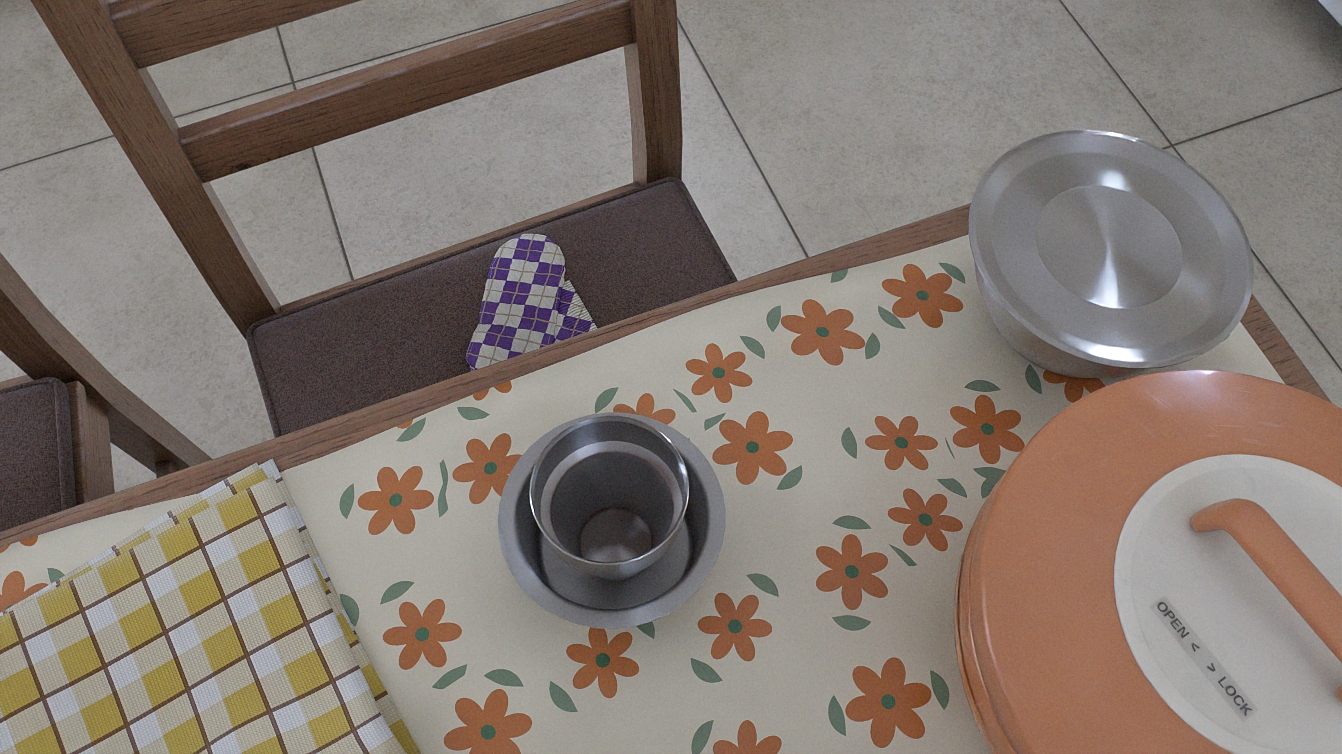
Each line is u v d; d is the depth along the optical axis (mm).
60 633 482
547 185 1537
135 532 509
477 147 1569
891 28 1682
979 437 539
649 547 508
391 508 520
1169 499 412
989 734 420
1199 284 510
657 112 932
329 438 537
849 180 1545
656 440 459
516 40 825
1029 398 549
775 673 485
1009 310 498
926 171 1553
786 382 552
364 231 1500
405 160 1557
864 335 565
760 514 520
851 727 474
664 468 471
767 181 1543
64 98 1611
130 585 493
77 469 883
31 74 1634
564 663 486
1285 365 560
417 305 924
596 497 504
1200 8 1711
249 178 1542
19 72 1636
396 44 1661
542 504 463
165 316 1435
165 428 1111
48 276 1464
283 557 500
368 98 810
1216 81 1639
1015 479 429
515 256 945
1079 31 1684
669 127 952
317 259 1478
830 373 555
